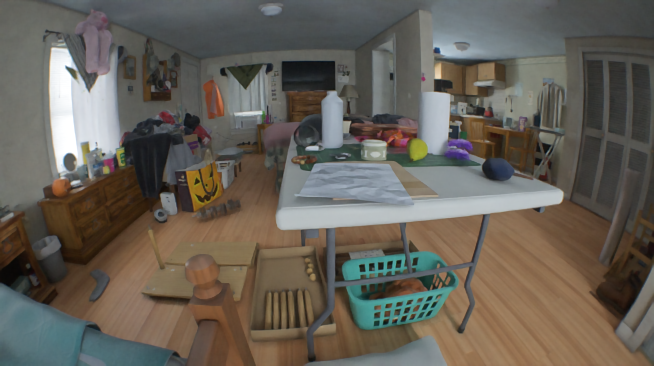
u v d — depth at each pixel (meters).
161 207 2.364
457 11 2.240
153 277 1.208
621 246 1.139
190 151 2.456
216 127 5.219
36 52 0.794
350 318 1.068
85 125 1.589
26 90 0.812
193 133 2.928
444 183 0.538
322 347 0.912
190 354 0.281
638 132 1.062
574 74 1.863
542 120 3.179
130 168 1.969
